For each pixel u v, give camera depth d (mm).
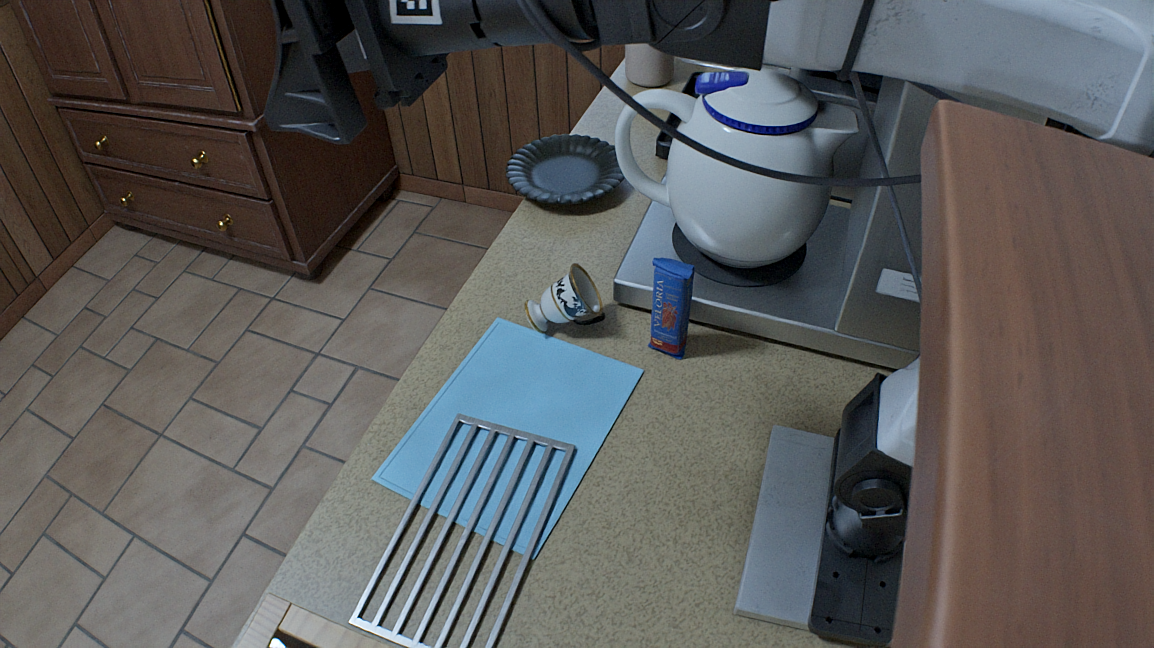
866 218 602
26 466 1660
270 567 1490
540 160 953
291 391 1856
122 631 1350
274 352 1954
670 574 561
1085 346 120
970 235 144
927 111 499
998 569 91
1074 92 248
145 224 2251
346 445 1729
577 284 748
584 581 560
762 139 627
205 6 1461
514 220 888
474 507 608
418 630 527
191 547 1517
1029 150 168
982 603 88
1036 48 245
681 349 721
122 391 1857
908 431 419
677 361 721
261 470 1676
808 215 669
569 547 582
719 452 643
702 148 364
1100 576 88
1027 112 464
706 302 724
